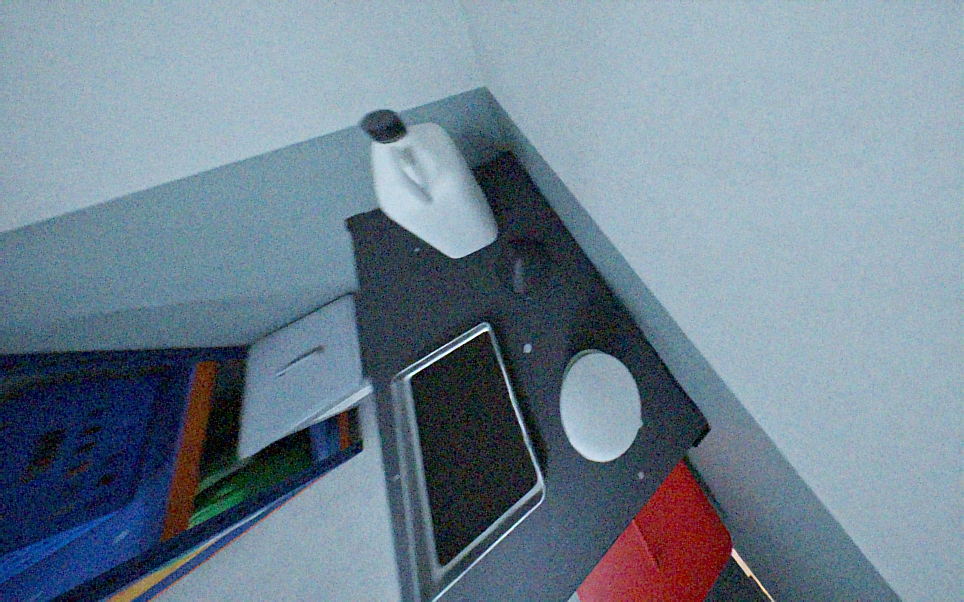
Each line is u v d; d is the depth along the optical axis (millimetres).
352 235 501
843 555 207
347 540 763
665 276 244
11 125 270
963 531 111
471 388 356
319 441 823
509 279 432
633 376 372
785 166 102
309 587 713
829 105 81
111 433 494
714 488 519
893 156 75
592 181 287
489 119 629
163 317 521
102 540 452
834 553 218
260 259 551
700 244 173
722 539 515
